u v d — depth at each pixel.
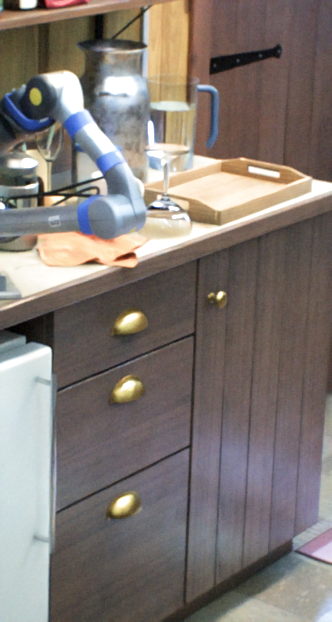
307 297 3.762
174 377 3.411
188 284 3.380
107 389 3.238
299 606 3.844
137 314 3.238
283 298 3.682
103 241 3.286
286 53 4.480
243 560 3.784
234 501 3.699
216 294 3.468
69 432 3.171
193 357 3.461
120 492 3.346
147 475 3.409
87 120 2.720
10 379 2.971
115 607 3.418
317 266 3.768
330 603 3.862
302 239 3.692
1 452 2.994
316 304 3.800
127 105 3.580
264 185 3.719
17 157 3.179
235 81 4.320
